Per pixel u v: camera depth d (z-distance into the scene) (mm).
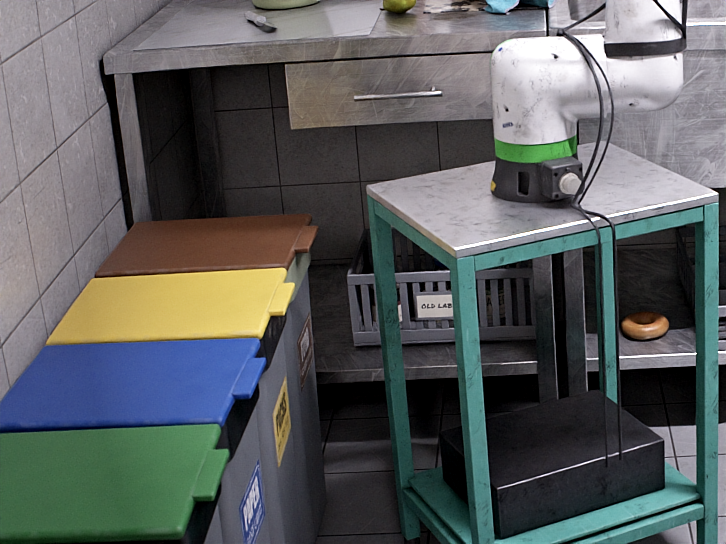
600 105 2201
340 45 2636
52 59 2351
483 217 2225
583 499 2461
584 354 2944
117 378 1973
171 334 2119
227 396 1915
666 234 3575
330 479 2904
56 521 1605
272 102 3372
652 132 2754
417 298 2982
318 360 2973
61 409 1882
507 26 2685
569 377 2962
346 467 2951
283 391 2358
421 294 2980
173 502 1647
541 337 2922
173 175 3166
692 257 3488
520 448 2490
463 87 2694
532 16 2771
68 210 2423
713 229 2331
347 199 3480
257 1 2943
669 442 3028
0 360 2070
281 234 2528
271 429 2240
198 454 1759
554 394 2974
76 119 2479
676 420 3122
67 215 2416
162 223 2607
